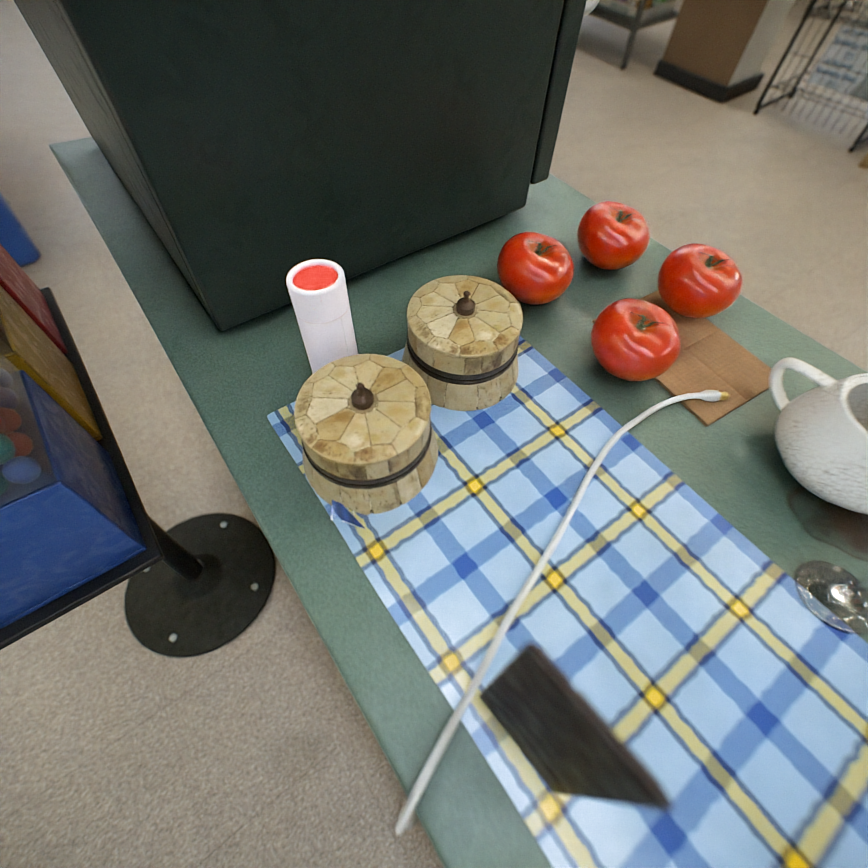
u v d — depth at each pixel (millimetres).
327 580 392
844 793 326
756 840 310
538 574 395
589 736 203
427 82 479
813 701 355
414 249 621
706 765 329
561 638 372
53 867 963
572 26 539
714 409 505
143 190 481
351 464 372
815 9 4027
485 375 467
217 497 1415
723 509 442
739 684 359
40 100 2776
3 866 965
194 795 1022
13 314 627
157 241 641
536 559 408
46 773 1040
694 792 321
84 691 1124
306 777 1043
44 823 997
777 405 478
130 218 668
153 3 330
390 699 345
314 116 436
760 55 3046
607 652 368
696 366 540
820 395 433
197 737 1078
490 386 482
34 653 1166
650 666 363
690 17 3055
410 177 542
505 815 310
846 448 402
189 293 585
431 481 447
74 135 2585
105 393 1619
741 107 3093
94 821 998
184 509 1389
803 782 327
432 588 391
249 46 374
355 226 542
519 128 590
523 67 535
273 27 376
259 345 539
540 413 497
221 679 1144
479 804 313
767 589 400
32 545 493
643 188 2504
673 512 438
